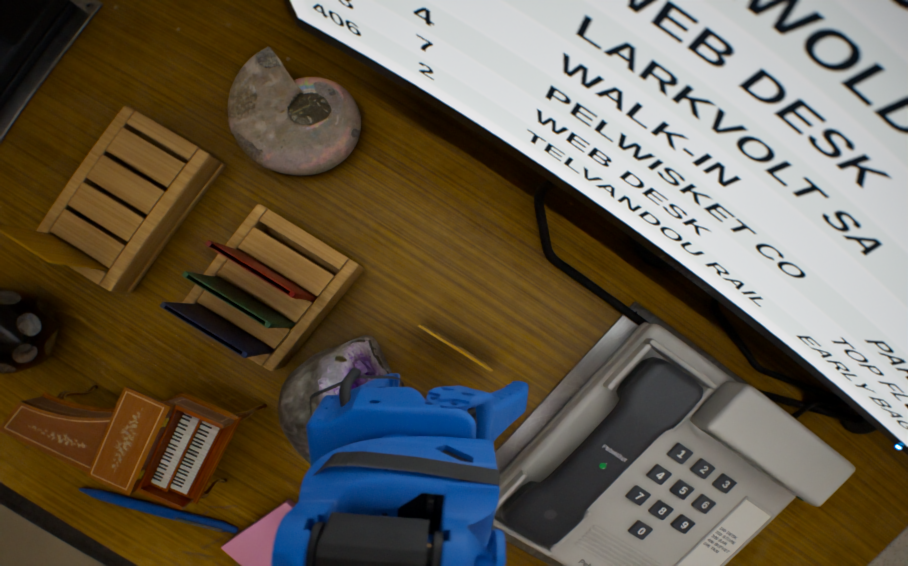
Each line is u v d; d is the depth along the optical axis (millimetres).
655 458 403
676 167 191
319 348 409
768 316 275
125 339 403
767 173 159
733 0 101
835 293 204
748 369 419
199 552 450
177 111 361
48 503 437
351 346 358
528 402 422
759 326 302
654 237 273
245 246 358
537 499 376
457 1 163
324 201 381
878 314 195
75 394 382
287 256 361
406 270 395
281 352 377
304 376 332
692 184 196
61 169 368
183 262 390
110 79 352
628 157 207
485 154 375
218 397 417
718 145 161
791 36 101
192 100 359
